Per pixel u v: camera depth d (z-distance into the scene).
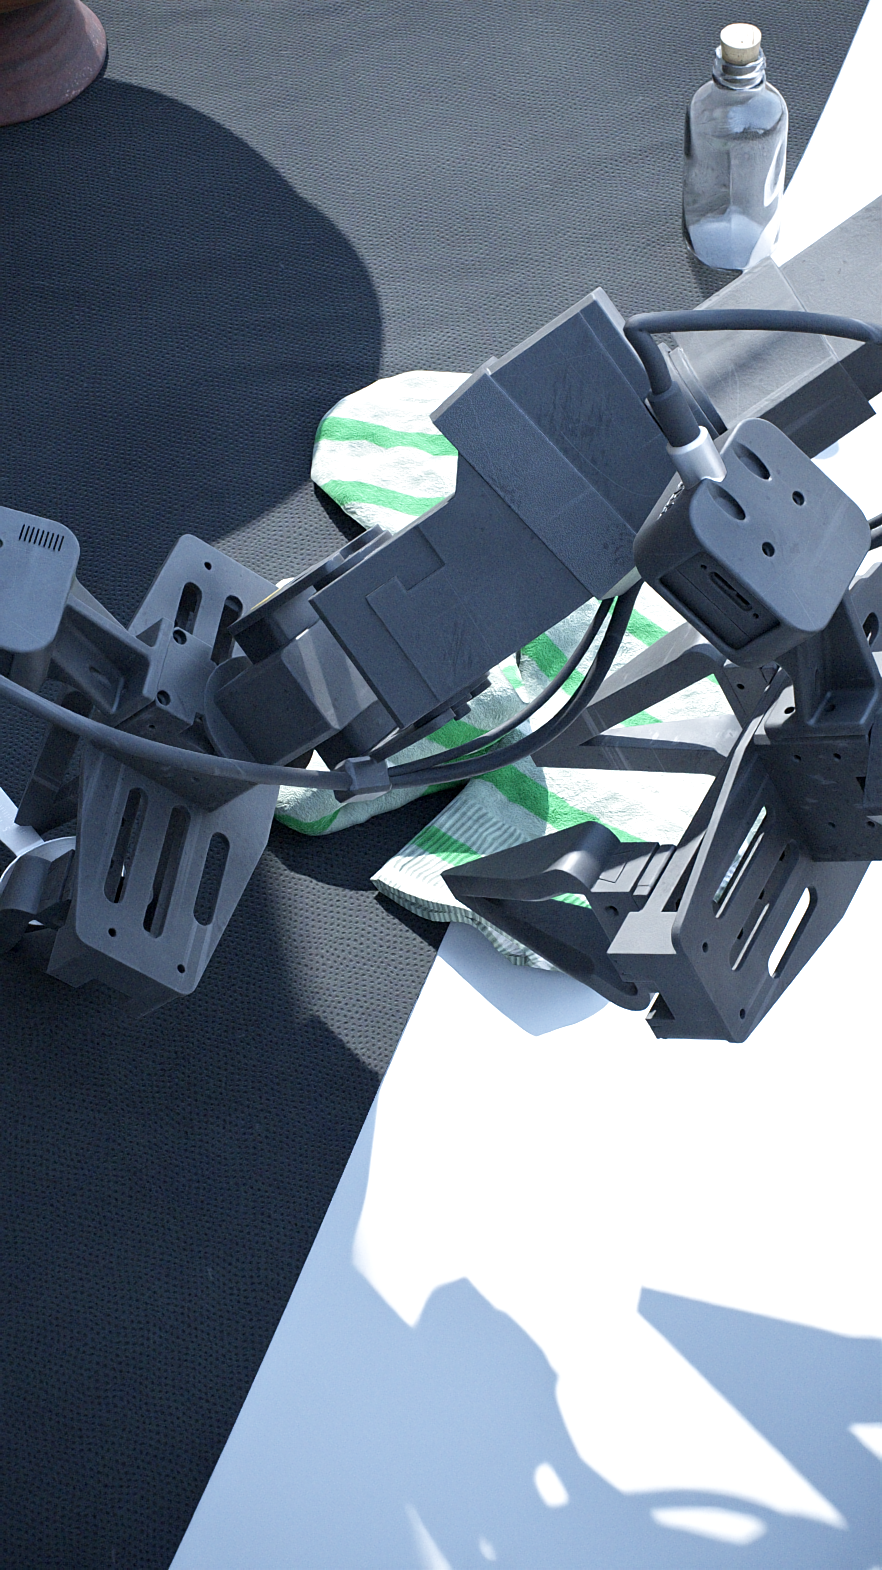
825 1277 0.896
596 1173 0.922
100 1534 0.850
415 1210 0.916
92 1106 0.944
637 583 0.835
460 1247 0.907
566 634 1.035
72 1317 0.896
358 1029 0.959
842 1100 0.936
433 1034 0.958
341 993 0.969
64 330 1.181
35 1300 0.900
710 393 0.787
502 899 0.841
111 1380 0.882
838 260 0.790
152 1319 0.894
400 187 1.230
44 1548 0.848
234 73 1.283
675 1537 0.844
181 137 1.256
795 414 0.780
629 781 1.004
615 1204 0.915
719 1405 0.870
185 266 1.203
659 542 0.730
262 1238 0.911
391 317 1.179
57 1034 0.962
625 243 1.202
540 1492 0.854
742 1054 0.949
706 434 0.724
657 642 0.862
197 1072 0.951
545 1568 0.839
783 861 0.815
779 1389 0.872
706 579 0.731
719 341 0.793
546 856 0.800
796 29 1.288
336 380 1.156
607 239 1.204
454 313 1.179
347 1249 0.908
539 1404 0.872
